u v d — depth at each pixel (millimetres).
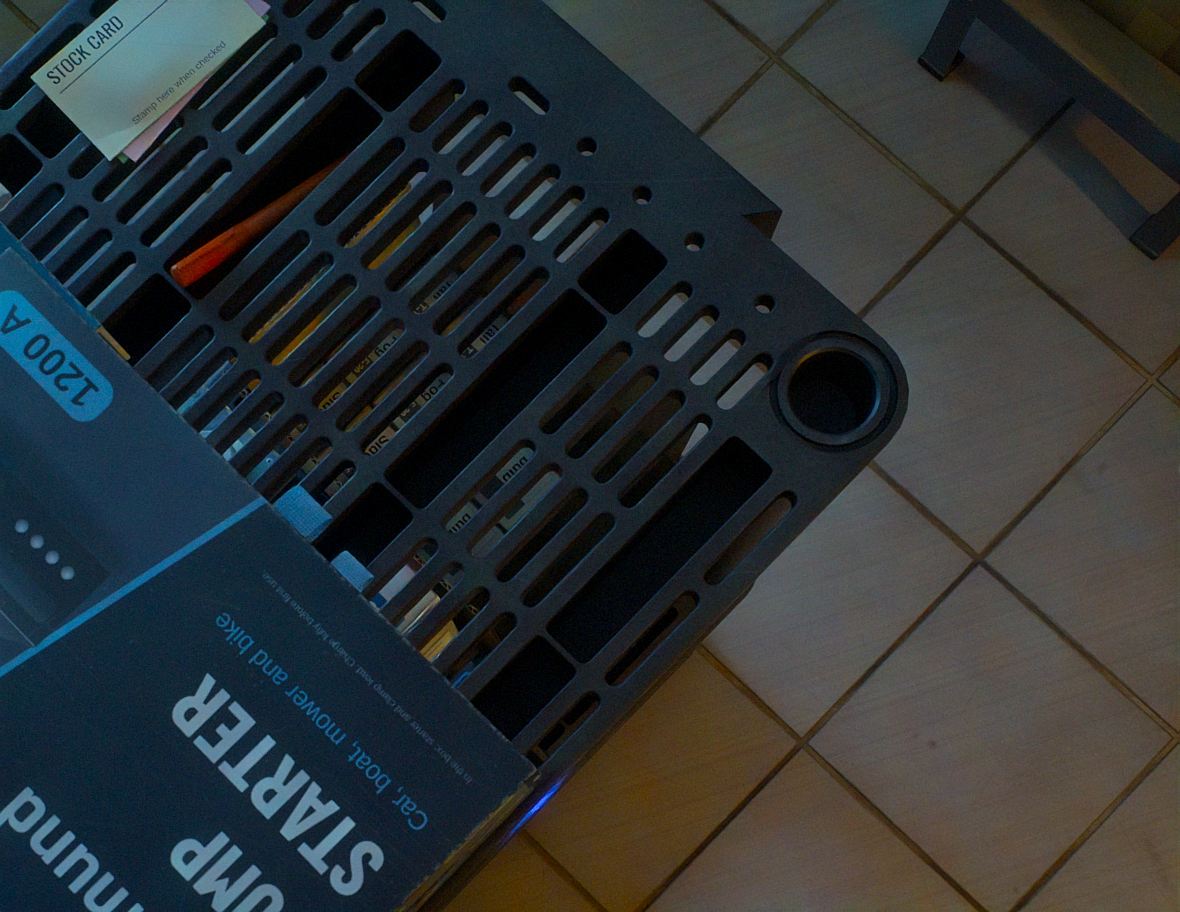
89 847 372
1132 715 1439
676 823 1449
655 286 604
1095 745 1437
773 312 600
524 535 593
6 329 391
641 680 583
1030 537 1467
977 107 1527
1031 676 1449
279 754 373
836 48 1544
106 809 373
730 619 1472
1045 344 1491
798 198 1525
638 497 1031
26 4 1600
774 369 596
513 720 628
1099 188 1510
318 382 606
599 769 1460
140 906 370
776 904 1433
